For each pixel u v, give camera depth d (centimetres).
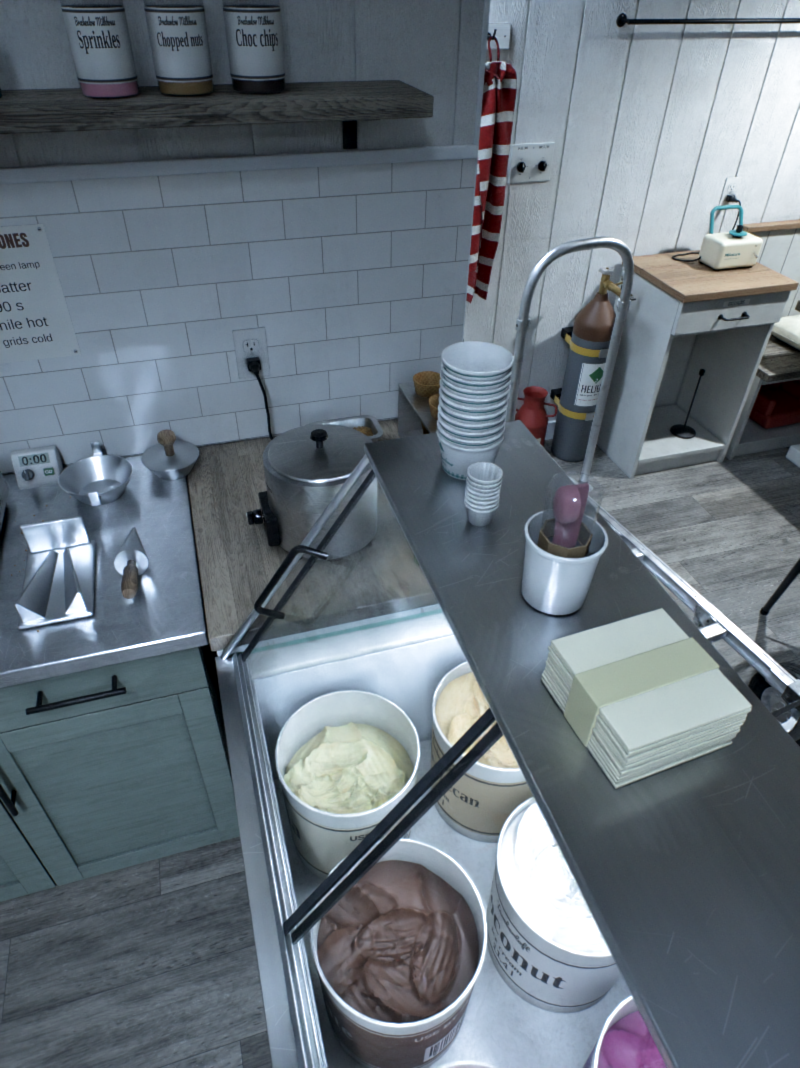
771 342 325.3
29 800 144.5
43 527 132.6
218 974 162.2
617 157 268.1
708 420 331.8
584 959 95.6
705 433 331.1
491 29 227.6
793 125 281.2
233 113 111.4
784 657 238.5
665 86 256.9
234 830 174.4
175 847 171.4
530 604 78.8
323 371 165.2
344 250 149.1
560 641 67.1
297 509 128.2
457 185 147.7
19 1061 149.0
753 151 283.1
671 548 281.7
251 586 131.0
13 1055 149.8
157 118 108.9
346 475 126.0
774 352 317.0
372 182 142.3
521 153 255.8
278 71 115.4
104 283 139.3
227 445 168.2
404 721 124.4
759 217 303.0
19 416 150.7
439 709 128.0
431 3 127.1
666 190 282.5
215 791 161.8
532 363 315.3
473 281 273.0
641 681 63.4
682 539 286.1
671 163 276.0
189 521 145.6
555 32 235.2
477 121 141.5
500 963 112.7
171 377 155.2
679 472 323.4
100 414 155.7
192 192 133.9
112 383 152.2
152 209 133.7
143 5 115.6
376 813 110.8
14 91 115.5
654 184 279.3
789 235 307.3
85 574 131.1
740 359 305.6
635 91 254.8
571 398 309.2
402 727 126.1
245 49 111.8
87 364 148.1
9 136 121.1
